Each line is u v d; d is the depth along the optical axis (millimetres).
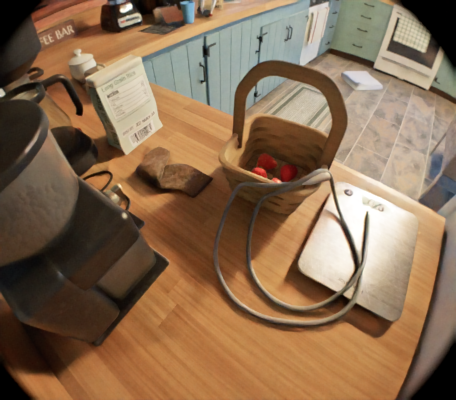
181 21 1164
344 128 319
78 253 206
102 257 225
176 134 576
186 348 305
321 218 404
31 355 267
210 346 306
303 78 299
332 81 284
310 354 297
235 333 316
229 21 1284
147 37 1034
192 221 425
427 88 2549
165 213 436
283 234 407
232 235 407
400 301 315
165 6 1205
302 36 2179
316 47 2676
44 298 185
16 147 129
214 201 451
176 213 436
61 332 220
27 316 175
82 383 274
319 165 386
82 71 720
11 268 195
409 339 298
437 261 366
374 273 342
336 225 395
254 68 324
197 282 359
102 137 577
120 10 1045
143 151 541
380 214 406
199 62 1308
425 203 1565
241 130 419
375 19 2460
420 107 2360
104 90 429
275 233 408
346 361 289
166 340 311
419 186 1662
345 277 341
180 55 1178
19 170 126
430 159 1845
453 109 2404
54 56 971
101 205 237
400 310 307
